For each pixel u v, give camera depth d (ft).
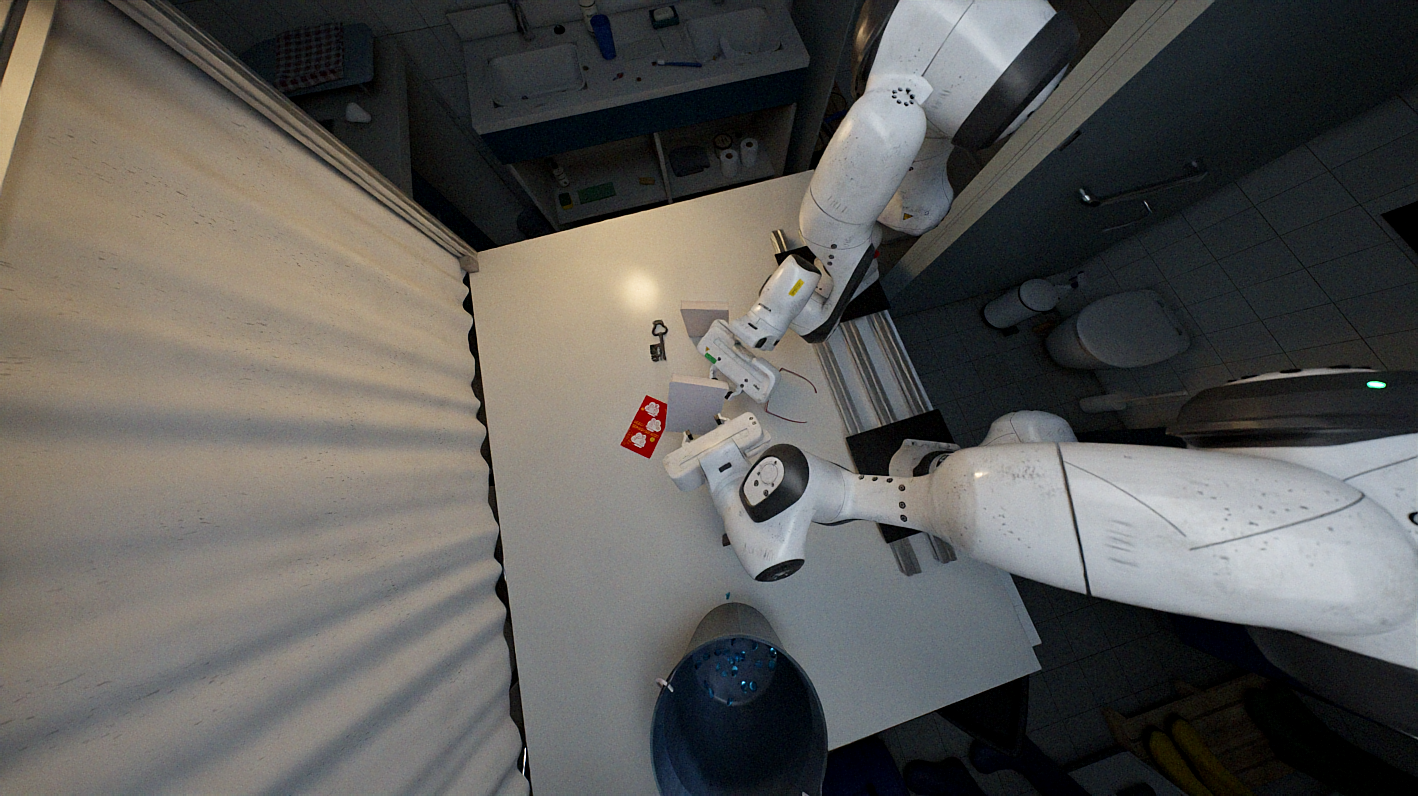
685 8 4.232
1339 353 3.604
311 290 1.898
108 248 1.229
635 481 2.799
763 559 1.180
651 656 2.484
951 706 4.376
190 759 1.105
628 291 3.245
